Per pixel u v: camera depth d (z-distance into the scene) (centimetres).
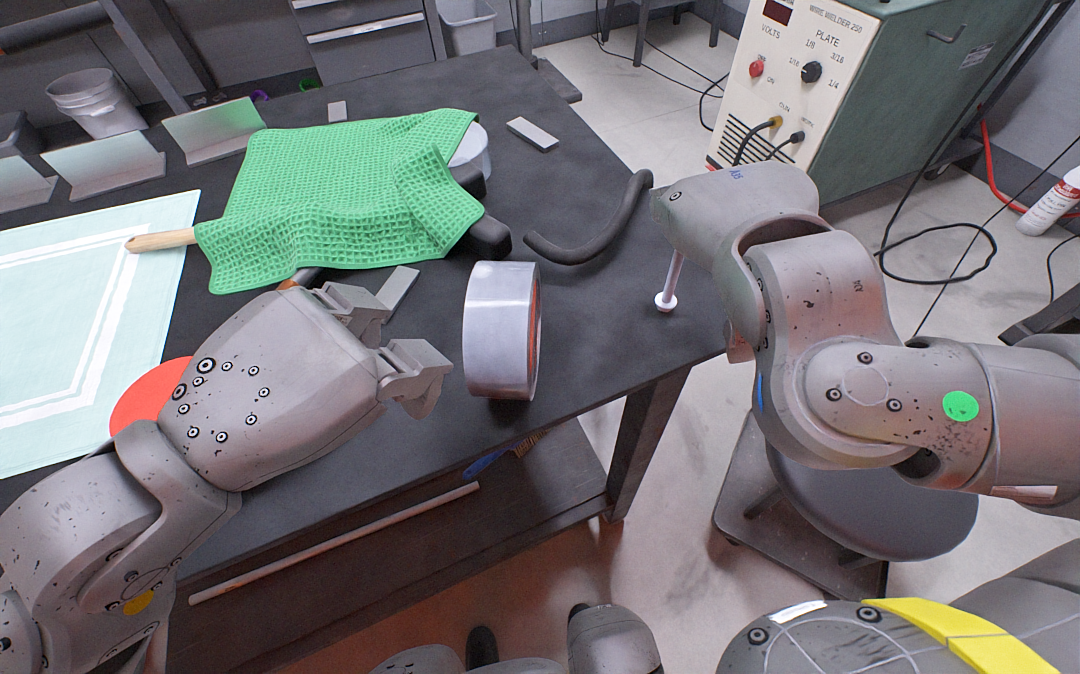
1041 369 15.7
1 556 16.8
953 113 151.5
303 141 69.0
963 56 130.9
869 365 16.6
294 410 19.9
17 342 48.0
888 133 144.6
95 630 18.6
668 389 57.6
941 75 133.4
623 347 44.3
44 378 45.0
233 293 50.8
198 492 18.6
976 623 11.7
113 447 20.2
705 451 126.3
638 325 45.8
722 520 107.1
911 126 147.0
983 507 114.5
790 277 18.3
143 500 18.2
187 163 66.1
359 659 101.4
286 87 226.7
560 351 44.3
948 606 12.8
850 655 11.5
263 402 19.9
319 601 90.7
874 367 16.5
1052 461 14.9
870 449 16.4
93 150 62.4
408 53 196.0
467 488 101.0
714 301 47.2
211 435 19.2
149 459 17.9
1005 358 16.2
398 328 46.9
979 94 141.4
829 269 18.1
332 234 50.3
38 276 53.9
